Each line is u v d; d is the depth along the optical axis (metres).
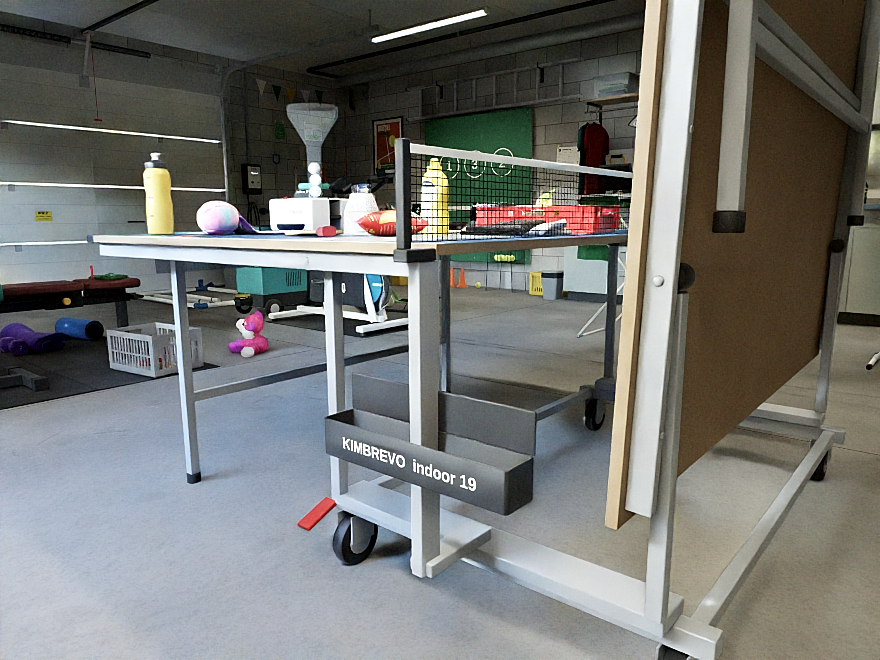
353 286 4.644
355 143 8.727
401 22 6.250
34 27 6.011
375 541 1.533
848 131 1.886
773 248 1.372
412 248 0.995
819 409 1.987
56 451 2.236
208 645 1.210
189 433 1.932
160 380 3.233
